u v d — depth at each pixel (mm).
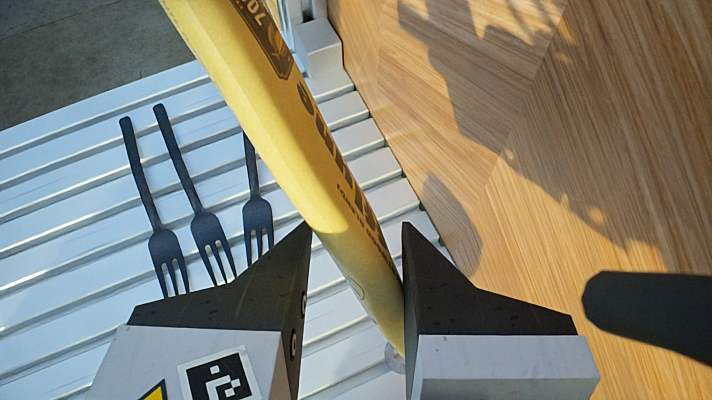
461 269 394
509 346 107
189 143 455
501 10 212
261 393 97
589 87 179
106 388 96
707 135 139
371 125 463
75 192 440
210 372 100
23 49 1695
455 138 310
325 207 128
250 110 113
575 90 187
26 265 399
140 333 108
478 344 107
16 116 1560
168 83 485
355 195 149
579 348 106
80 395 364
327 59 472
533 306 120
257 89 111
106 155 448
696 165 147
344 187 142
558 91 197
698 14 127
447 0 253
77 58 1671
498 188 281
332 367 365
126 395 95
